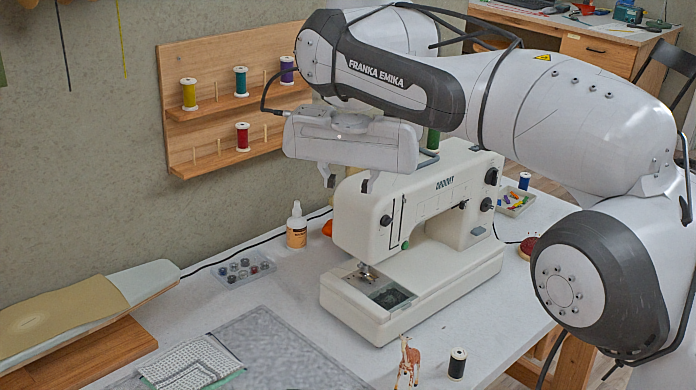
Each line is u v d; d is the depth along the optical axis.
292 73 1.349
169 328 1.217
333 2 0.815
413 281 1.247
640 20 3.728
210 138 1.308
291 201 1.578
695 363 0.486
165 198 1.299
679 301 0.488
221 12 1.228
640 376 0.533
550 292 0.508
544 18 3.747
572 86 0.543
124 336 1.165
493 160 1.284
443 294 1.268
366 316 1.179
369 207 1.088
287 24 1.340
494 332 1.256
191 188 1.337
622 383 2.203
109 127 1.150
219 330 1.213
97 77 1.099
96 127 1.132
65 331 1.020
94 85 1.100
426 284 1.240
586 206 0.573
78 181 1.147
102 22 1.069
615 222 0.490
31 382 1.052
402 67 0.631
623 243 0.476
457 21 1.792
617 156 0.511
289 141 0.937
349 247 1.155
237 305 1.288
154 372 1.083
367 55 0.663
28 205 1.096
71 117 1.092
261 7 1.291
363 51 0.667
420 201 1.157
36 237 1.129
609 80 0.540
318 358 1.161
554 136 0.544
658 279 0.479
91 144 1.138
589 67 0.561
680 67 3.131
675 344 0.477
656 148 0.513
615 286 0.469
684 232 0.498
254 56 1.310
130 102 1.161
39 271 1.158
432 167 1.199
